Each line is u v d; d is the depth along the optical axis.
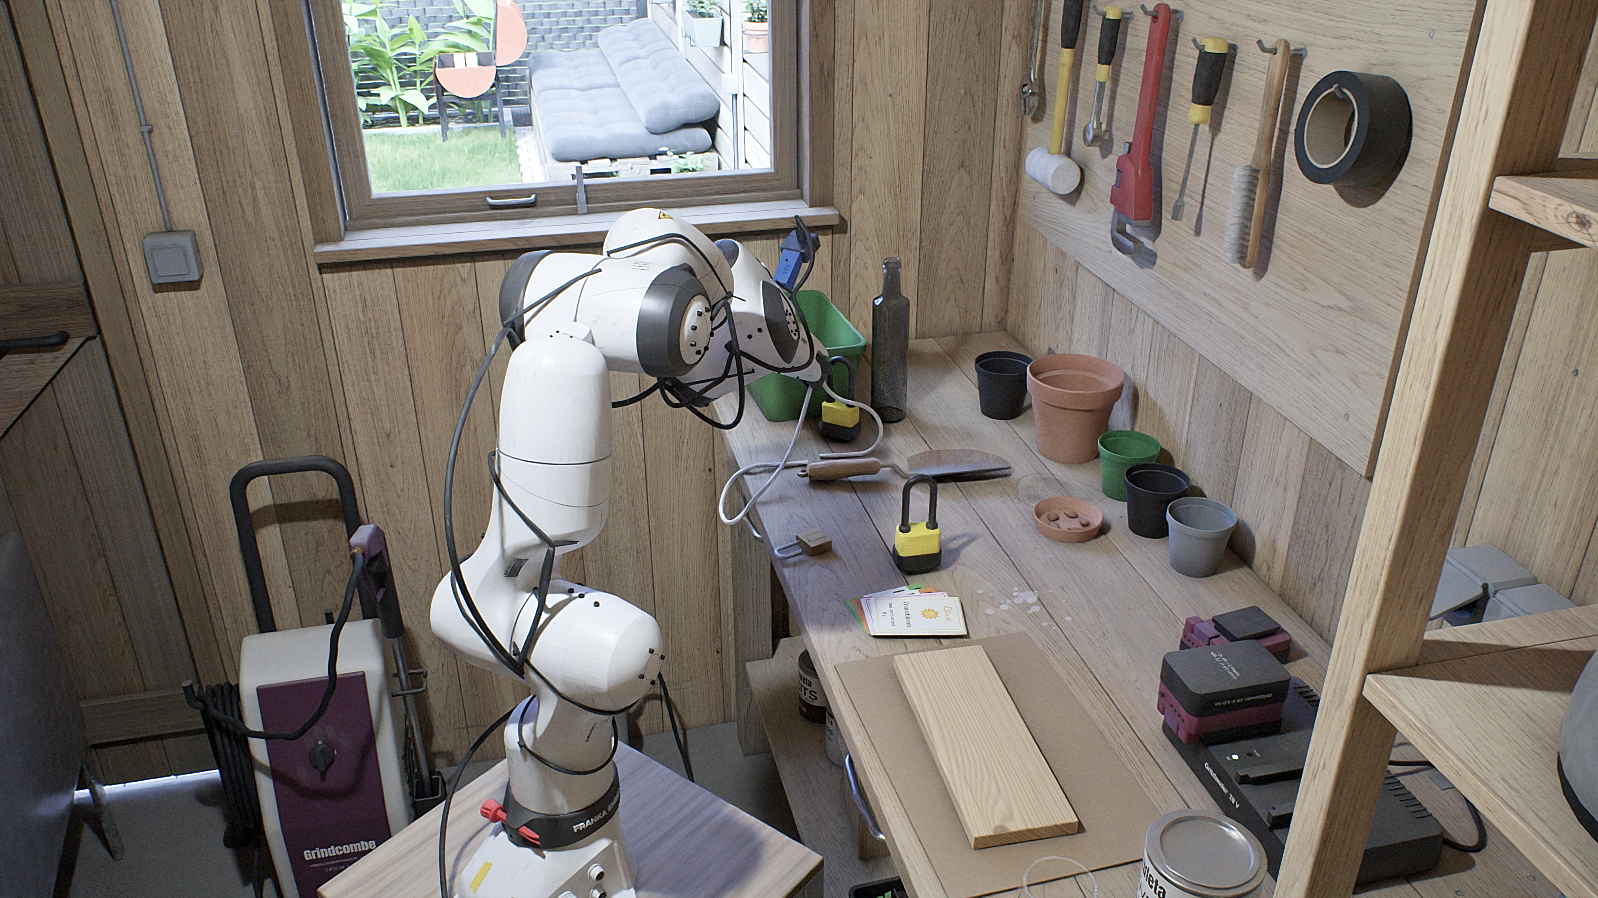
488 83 7.104
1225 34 1.569
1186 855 1.083
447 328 2.204
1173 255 1.753
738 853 1.446
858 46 2.151
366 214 2.151
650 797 1.527
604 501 1.214
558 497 1.172
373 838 2.159
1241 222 1.492
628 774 1.563
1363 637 0.840
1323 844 0.921
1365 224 1.352
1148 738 1.389
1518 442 1.215
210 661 2.385
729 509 2.510
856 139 2.225
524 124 7.814
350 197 2.132
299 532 2.312
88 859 2.405
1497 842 1.250
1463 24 1.185
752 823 1.489
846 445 2.017
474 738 2.615
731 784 2.586
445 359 2.228
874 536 1.769
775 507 1.841
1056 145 1.985
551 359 1.150
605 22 7.983
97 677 2.441
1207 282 1.674
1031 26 2.196
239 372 2.152
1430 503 0.790
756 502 1.855
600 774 1.316
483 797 1.528
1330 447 1.455
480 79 7.084
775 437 2.043
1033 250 2.296
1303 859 0.940
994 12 2.180
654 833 1.474
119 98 1.918
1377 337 1.354
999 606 1.616
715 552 2.548
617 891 1.379
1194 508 1.705
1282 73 1.415
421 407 2.258
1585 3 0.653
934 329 2.435
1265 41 1.490
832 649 1.535
